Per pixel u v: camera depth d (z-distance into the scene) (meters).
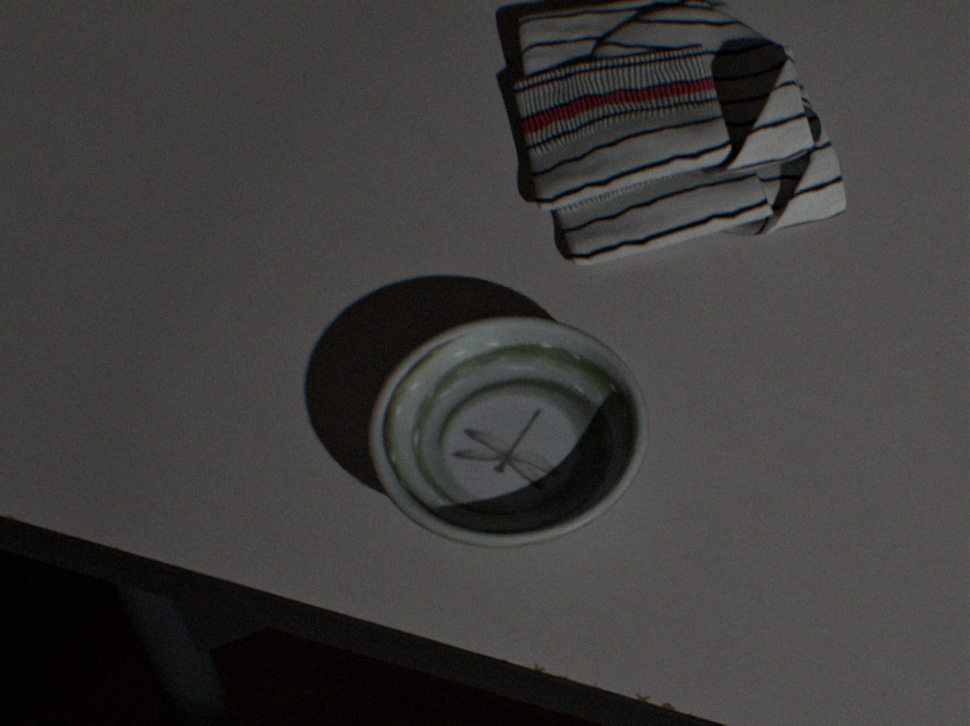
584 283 0.894
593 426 0.851
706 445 0.859
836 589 0.830
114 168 0.916
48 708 1.627
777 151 0.899
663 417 0.865
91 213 0.905
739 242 0.906
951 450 0.860
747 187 0.901
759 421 0.865
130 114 0.930
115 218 0.905
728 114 0.913
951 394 0.873
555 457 0.845
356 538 0.837
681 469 0.854
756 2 0.967
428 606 0.823
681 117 0.907
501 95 0.939
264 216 0.907
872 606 0.827
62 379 0.867
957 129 0.936
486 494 0.837
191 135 0.925
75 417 0.859
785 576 0.832
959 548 0.840
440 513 0.826
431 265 0.897
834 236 0.908
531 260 0.899
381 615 0.821
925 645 0.820
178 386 0.867
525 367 0.861
